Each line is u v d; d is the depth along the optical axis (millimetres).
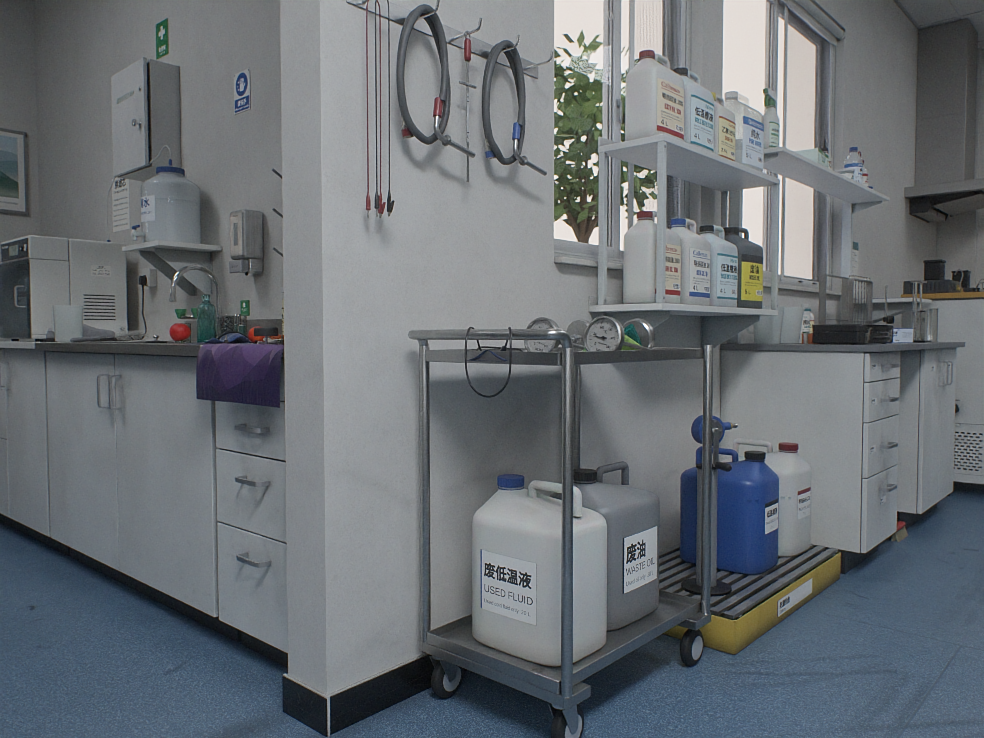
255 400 1863
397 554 1839
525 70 2141
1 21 4443
